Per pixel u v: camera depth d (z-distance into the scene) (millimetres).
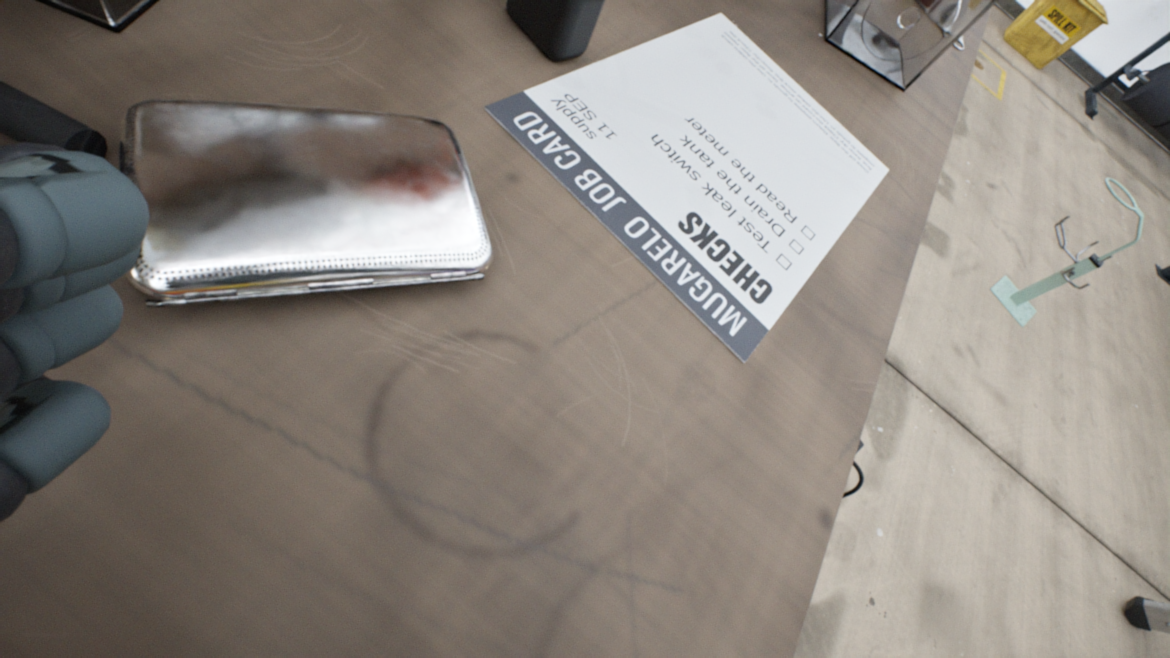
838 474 192
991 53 3726
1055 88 3979
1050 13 3796
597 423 163
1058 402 1945
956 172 2536
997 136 2993
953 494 1496
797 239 248
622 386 173
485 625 126
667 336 190
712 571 156
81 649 99
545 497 146
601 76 245
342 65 188
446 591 126
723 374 193
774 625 156
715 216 231
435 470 138
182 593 108
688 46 290
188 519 114
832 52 369
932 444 1559
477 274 158
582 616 136
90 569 104
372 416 138
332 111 156
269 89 172
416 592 124
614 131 231
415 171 156
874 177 306
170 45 165
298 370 136
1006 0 4392
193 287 124
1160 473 2001
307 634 113
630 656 136
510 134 206
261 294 131
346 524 125
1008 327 2052
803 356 214
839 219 270
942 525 1424
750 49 319
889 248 279
